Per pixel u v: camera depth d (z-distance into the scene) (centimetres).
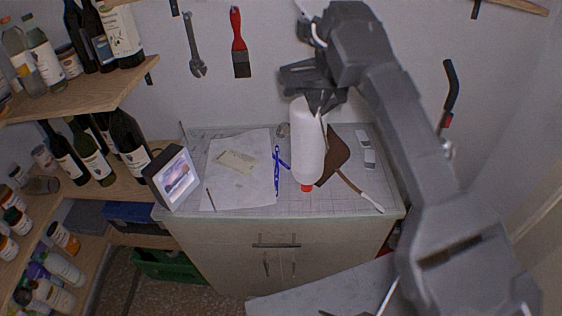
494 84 78.3
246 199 68.6
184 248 81.2
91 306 113.5
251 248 78.9
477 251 16.6
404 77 23.4
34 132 92.5
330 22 27.9
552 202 68.0
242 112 90.3
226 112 90.3
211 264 89.7
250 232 71.7
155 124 93.7
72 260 94.3
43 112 53.2
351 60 23.2
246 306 53.8
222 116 91.5
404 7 63.7
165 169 59.0
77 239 98.4
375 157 78.5
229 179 74.0
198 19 67.4
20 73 53.5
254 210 66.0
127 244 102.9
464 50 70.9
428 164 19.9
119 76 63.7
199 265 91.2
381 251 127.2
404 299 52.6
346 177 73.0
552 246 67.5
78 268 91.7
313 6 65.2
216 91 84.3
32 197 76.8
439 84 80.3
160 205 67.5
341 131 88.5
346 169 75.3
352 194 68.4
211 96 85.7
